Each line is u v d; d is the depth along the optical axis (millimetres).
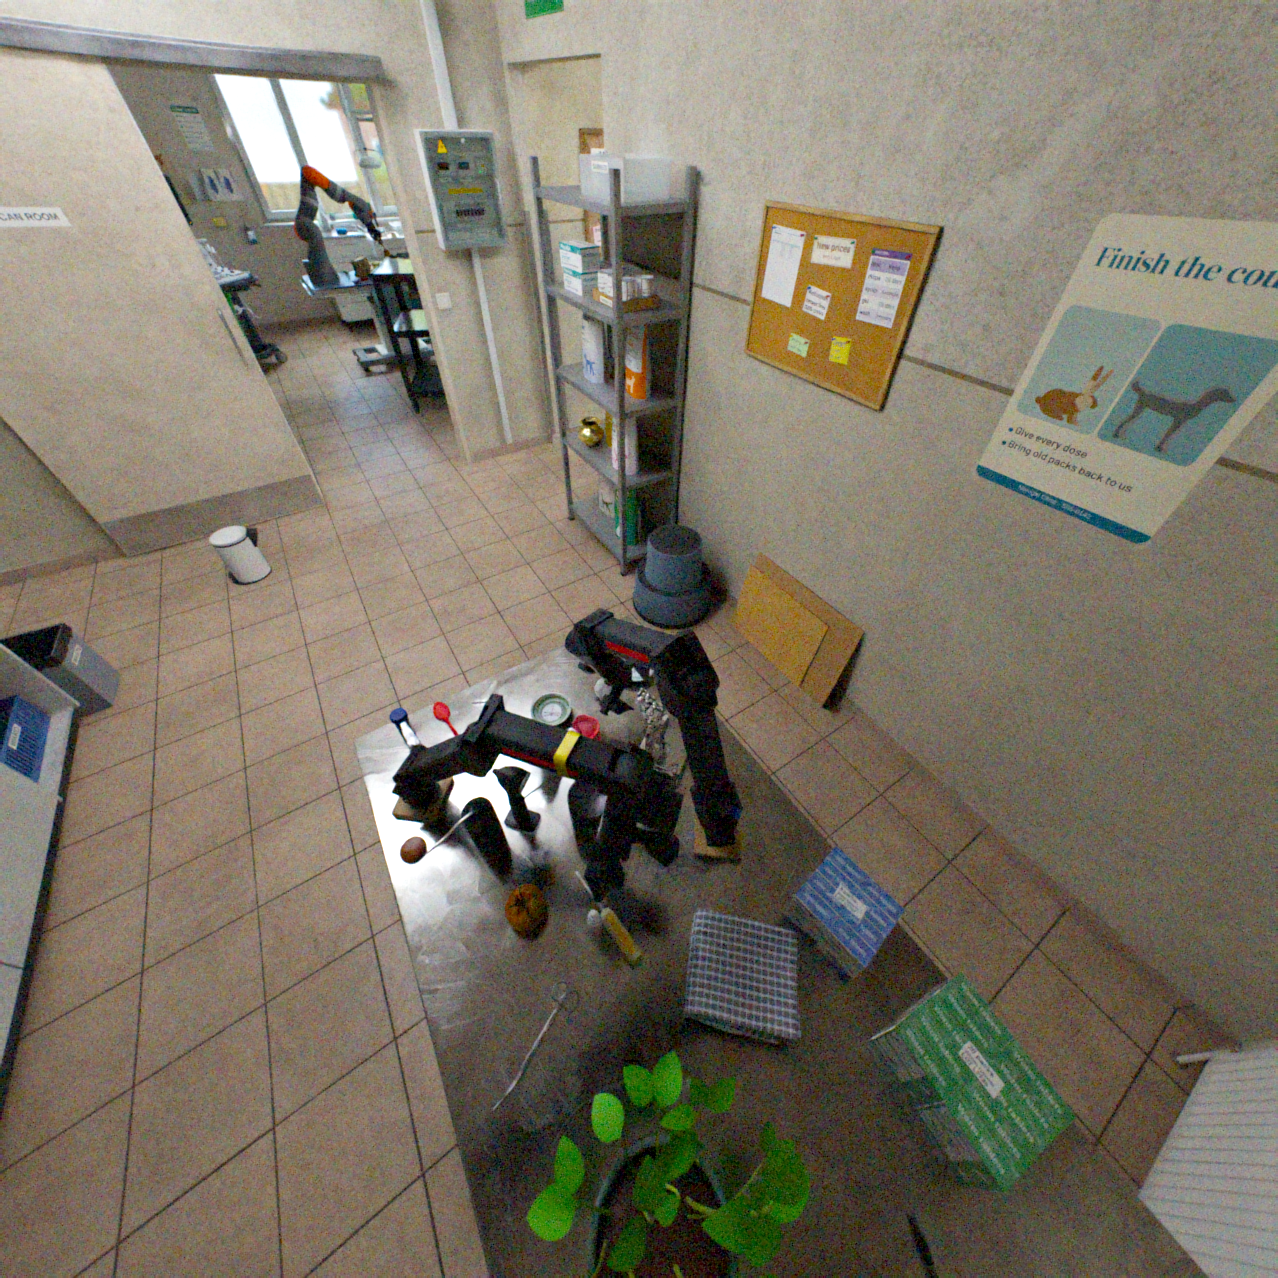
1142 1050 1518
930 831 1947
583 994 845
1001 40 1127
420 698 2353
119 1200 1301
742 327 2018
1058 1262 670
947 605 1714
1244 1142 1117
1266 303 963
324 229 5794
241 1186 1310
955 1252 671
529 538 3247
